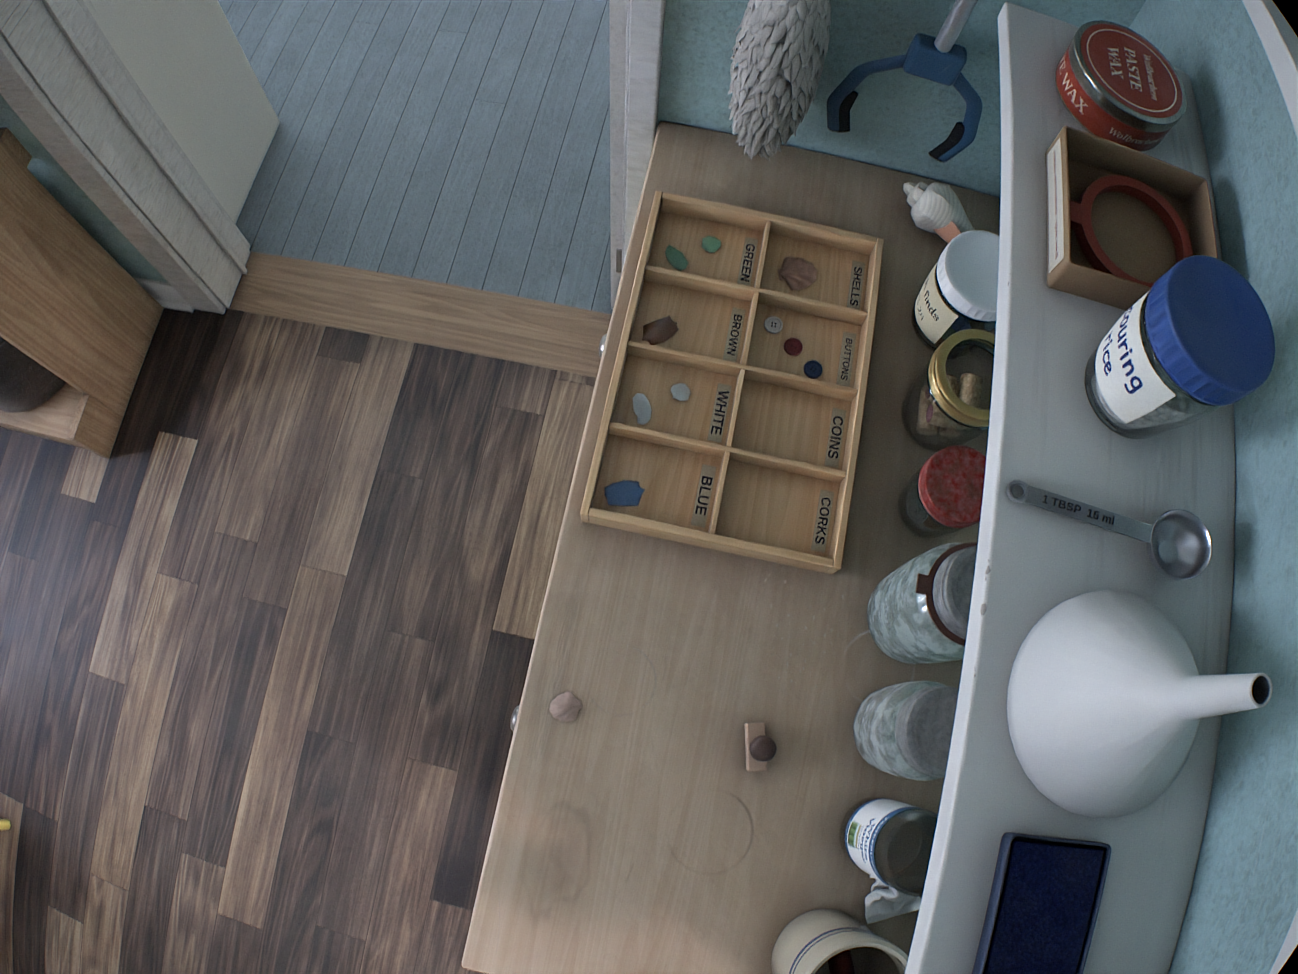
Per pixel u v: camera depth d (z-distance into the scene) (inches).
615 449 33.16
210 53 62.14
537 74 78.39
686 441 32.21
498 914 29.05
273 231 74.12
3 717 62.86
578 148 76.10
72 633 64.85
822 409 33.58
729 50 32.27
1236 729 15.22
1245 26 16.30
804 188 36.44
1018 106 19.69
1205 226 17.93
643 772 30.36
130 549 66.70
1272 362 13.71
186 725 63.13
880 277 35.35
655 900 29.19
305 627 65.20
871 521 32.68
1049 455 17.33
